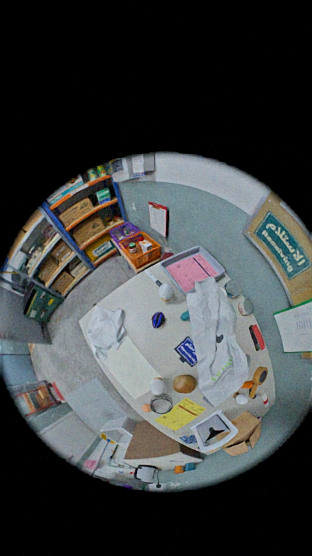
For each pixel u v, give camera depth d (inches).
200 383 16.43
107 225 37.25
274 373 16.51
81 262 45.84
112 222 35.68
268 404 14.26
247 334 18.54
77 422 35.47
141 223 33.02
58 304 54.60
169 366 17.83
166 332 18.60
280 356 13.66
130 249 37.70
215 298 17.10
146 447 18.89
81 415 42.56
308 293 3.43
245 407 15.87
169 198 13.06
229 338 17.68
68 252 32.47
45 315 44.76
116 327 17.72
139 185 11.19
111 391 47.75
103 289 55.46
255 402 15.87
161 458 11.70
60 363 48.67
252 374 17.27
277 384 14.98
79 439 20.87
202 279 19.72
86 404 45.10
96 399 46.37
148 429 32.05
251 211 4.63
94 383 48.06
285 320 9.71
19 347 29.68
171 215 18.77
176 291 19.58
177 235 24.47
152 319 17.62
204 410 16.34
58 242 23.52
